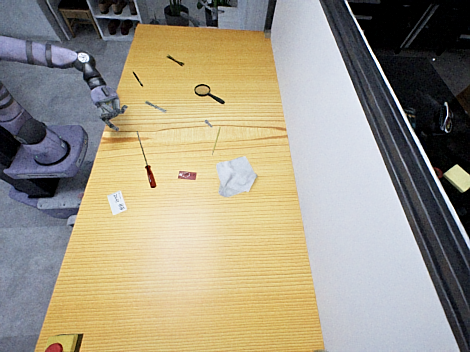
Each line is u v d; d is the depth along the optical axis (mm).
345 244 618
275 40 1407
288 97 1135
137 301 755
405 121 423
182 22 2532
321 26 774
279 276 826
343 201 630
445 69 2809
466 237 320
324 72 749
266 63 1410
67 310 729
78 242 829
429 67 1101
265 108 1225
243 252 857
